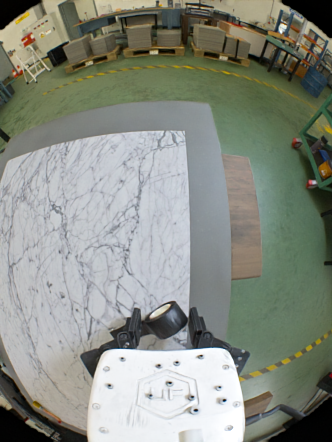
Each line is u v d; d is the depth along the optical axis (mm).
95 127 254
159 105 261
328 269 708
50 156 242
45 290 189
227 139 956
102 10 1117
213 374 65
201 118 250
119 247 201
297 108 1099
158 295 186
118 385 57
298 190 860
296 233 795
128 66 1274
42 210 218
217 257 197
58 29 1229
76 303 185
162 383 62
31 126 1123
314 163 736
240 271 230
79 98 1151
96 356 95
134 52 1419
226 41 999
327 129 1050
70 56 1146
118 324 178
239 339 671
